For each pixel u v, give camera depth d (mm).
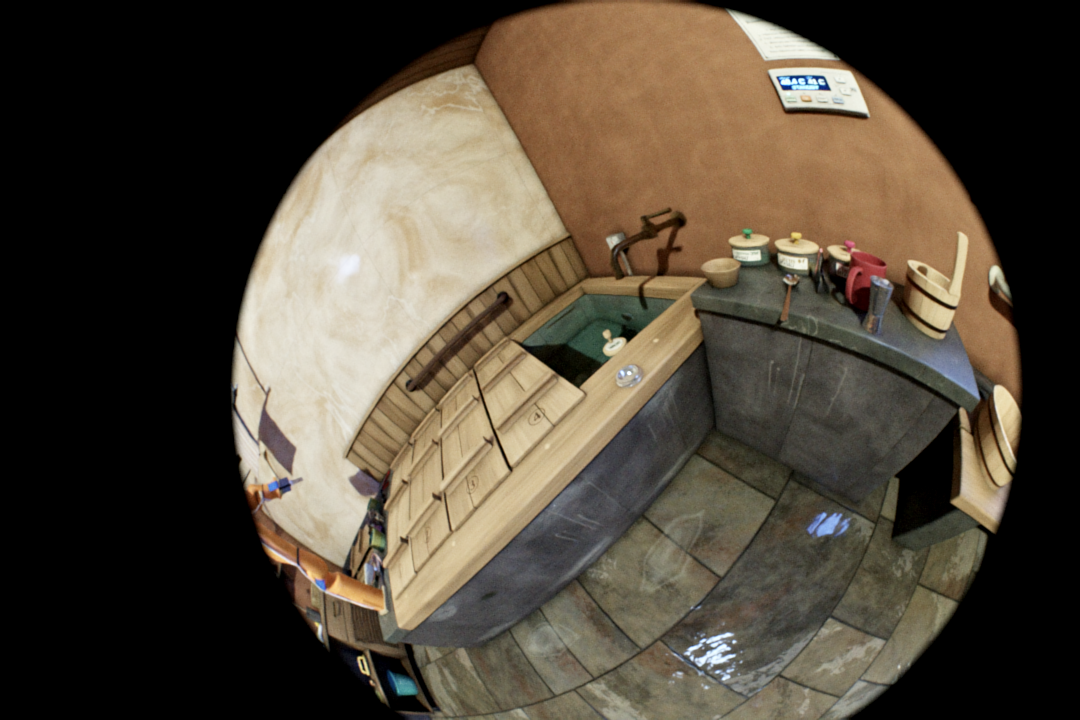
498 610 451
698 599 504
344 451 561
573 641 479
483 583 382
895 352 184
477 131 454
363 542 520
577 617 554
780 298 359
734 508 674
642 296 935
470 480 466
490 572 390
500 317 1076
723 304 432
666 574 602
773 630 324
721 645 355
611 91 282
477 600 380
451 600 316
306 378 310
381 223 415
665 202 625
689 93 217
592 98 326
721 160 379
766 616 372
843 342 268
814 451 517
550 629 526
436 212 605
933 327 126
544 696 265
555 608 595
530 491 403
